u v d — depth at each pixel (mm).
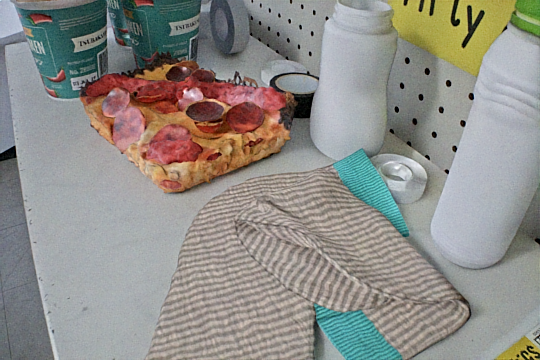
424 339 232
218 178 343
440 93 374
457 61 346
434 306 250
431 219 319
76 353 217
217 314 239
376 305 245
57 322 231
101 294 249
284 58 541
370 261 257
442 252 284
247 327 233
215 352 219
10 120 1078
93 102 379
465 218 259
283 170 356
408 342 230
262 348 224
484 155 234
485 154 233
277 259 263
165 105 376
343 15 312
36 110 413
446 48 352
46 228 287
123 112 360
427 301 231
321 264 263
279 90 416
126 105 366
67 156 354
